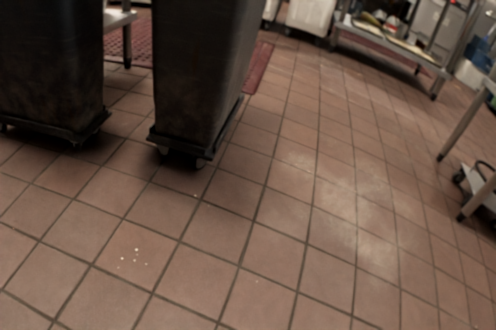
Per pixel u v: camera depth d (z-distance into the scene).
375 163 0.948
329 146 0.987
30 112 0.867
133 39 1.525
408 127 1.145
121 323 0.637
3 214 0.812
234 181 0.866
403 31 1.395
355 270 0.695
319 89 1.269
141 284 0.686
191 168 0.896
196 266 0.711
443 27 1.748
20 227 0.783
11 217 0.804
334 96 1.236
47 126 0.865
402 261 0.705
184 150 0.823
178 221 0.783
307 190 0.851
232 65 0.591
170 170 0.892
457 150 1.084
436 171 0.956
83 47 0.665
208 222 0.781
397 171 0.930
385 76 1.532
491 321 0.572
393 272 0.686
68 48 0.630
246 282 0.684
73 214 0.802
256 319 0.633
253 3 0.518
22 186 0.868
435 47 1.967
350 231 0.763
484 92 0.653
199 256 0.726
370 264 0.702
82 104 0.793
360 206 0.820
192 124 0.758
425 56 1.294
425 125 1.188
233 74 0.639
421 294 0.644
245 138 0.989
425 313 0.612
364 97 1.274
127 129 1.014
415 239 0.748
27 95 0.806
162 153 0.913
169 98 0.722
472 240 0.746
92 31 0.661
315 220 0.785
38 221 0.792
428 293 0.644
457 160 1.027
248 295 0.665
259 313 0.641
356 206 0.821
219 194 0.836
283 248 0.735
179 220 0.785
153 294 0.674
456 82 1.899
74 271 0.707
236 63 0.617
